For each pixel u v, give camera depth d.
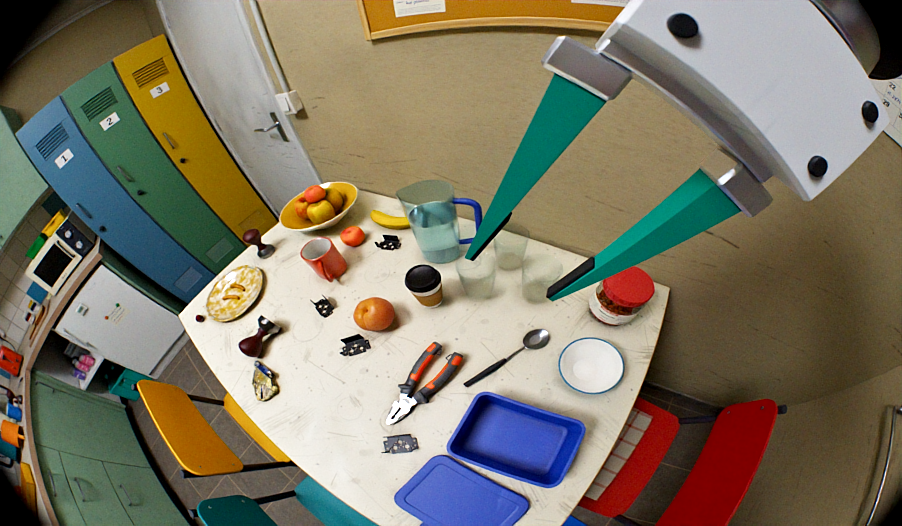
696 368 0.751
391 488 0.356
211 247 1.450
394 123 0.596
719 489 0.261
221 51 0.570
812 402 0.459
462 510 0.319
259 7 0.368
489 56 0.361
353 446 0.408
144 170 0.870
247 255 0.758
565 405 0.432
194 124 0.992
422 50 0.396
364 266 0.679
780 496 0.306
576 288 0.123
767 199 0.057
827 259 0.260
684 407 0.940
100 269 0.745
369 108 0.585
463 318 0.565
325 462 0.386
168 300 1.252
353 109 0.610
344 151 0.785
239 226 1.568
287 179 1.195
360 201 0.863
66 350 0.650
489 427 0.419
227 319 0.581
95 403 0.682
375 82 0.507
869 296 0.204
